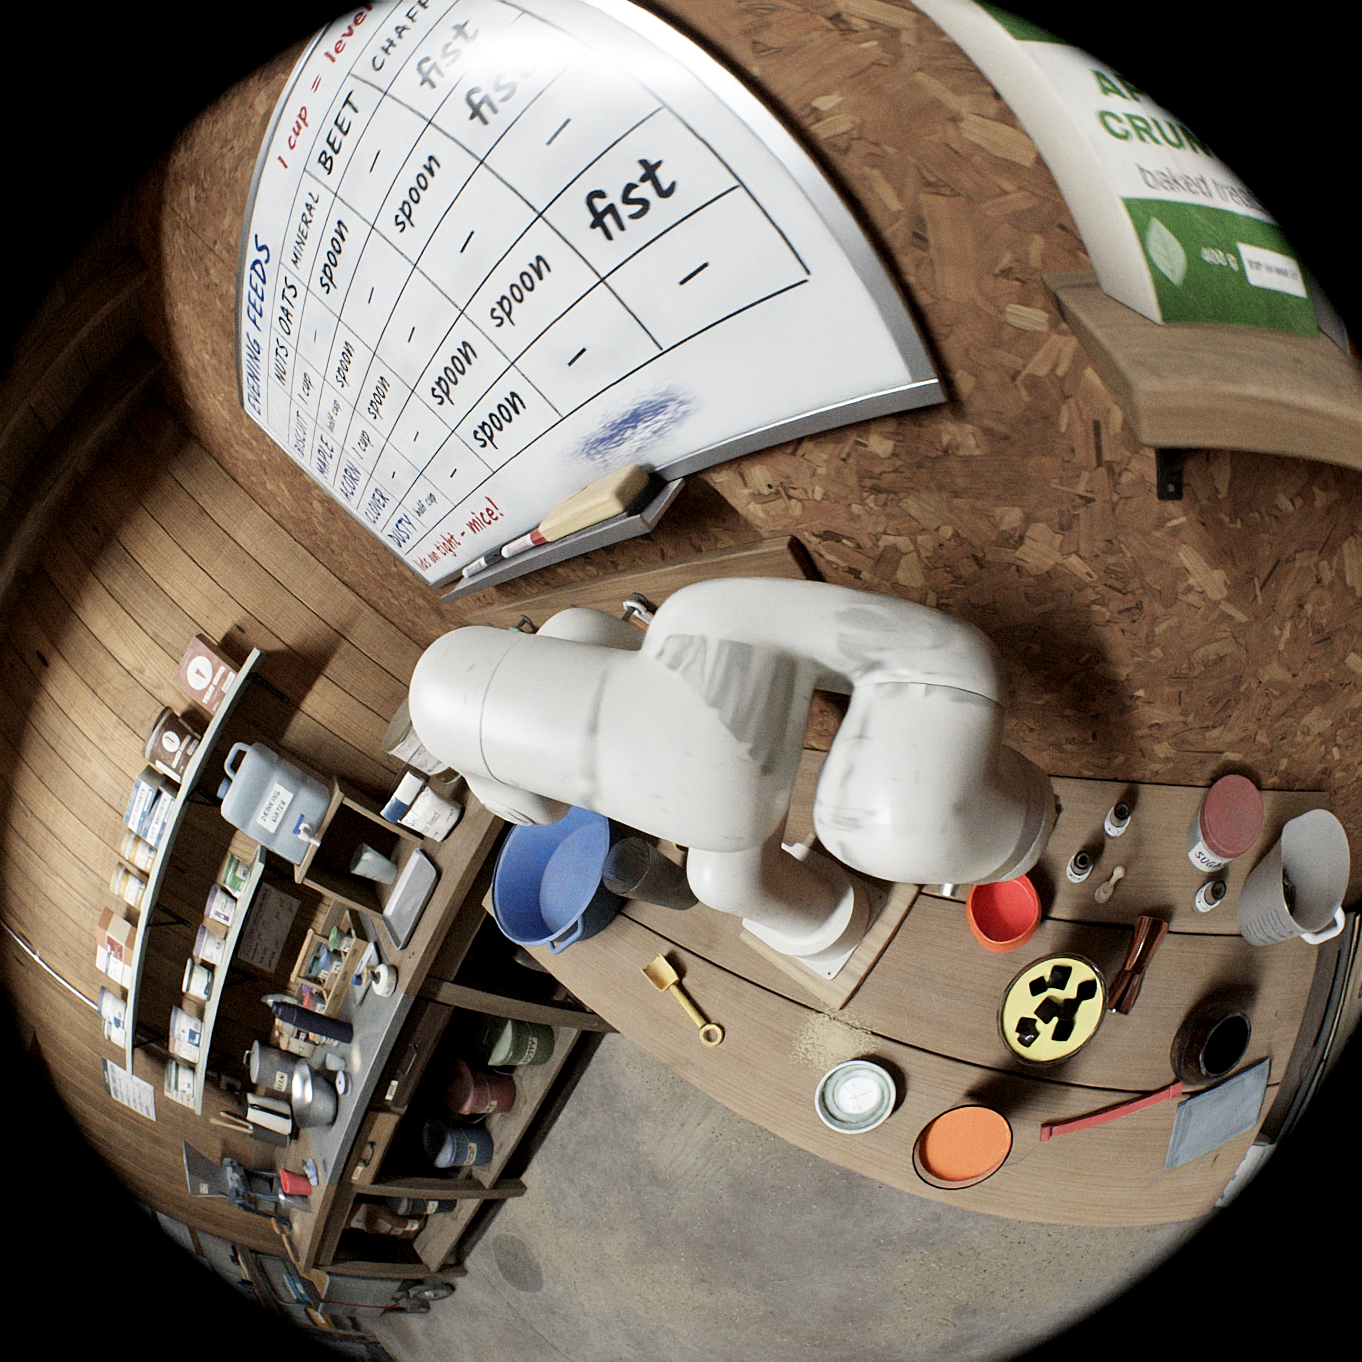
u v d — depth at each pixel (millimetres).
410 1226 754
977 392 203
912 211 128
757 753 178
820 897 449
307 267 230
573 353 287
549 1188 1016
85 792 546
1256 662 182
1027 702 405
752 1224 698
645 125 117
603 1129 1142
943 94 53
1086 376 152
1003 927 411
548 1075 1196
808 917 438
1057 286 102
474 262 226
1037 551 269
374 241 207
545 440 384
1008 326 158
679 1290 549
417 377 356
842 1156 332
